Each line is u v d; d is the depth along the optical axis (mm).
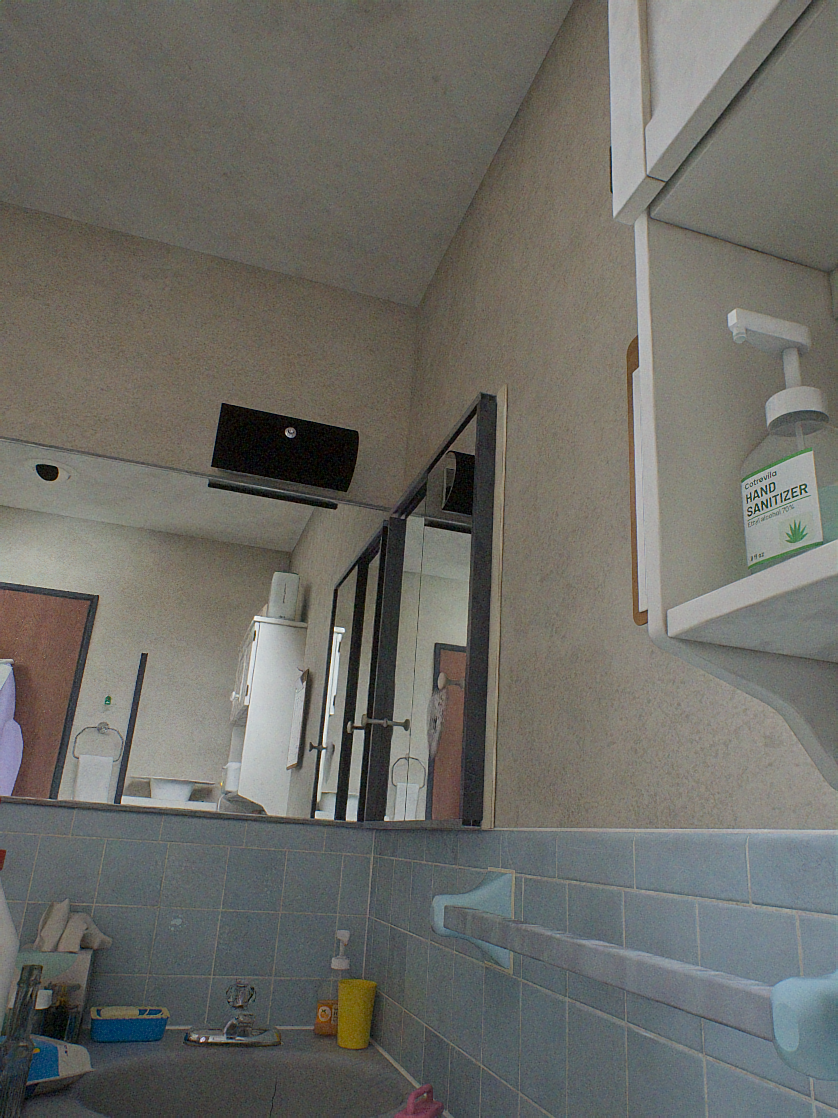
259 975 1445
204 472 1706
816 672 471
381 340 1946
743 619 405
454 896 952
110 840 1437
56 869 1398
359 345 1922
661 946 668
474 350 1474
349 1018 1331
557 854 862
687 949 636
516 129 1444
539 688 982
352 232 1775
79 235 1785
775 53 436
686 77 486
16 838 1394
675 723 707
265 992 1439
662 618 450
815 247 561
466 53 1357
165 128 1543
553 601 984
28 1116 926
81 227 1792
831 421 539
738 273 555
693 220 544
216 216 1756
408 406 1913
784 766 575
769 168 500
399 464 1857
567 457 1012
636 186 527
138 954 1397
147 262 1816
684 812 675
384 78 1412
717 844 622
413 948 1255
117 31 1360
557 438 1051
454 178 1613
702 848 638
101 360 1712
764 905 566
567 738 893
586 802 831
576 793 854
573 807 856
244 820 1517
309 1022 1446
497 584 1155
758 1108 541
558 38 1303
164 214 1760
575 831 841
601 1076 720
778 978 543
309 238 1802
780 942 546
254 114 1500
